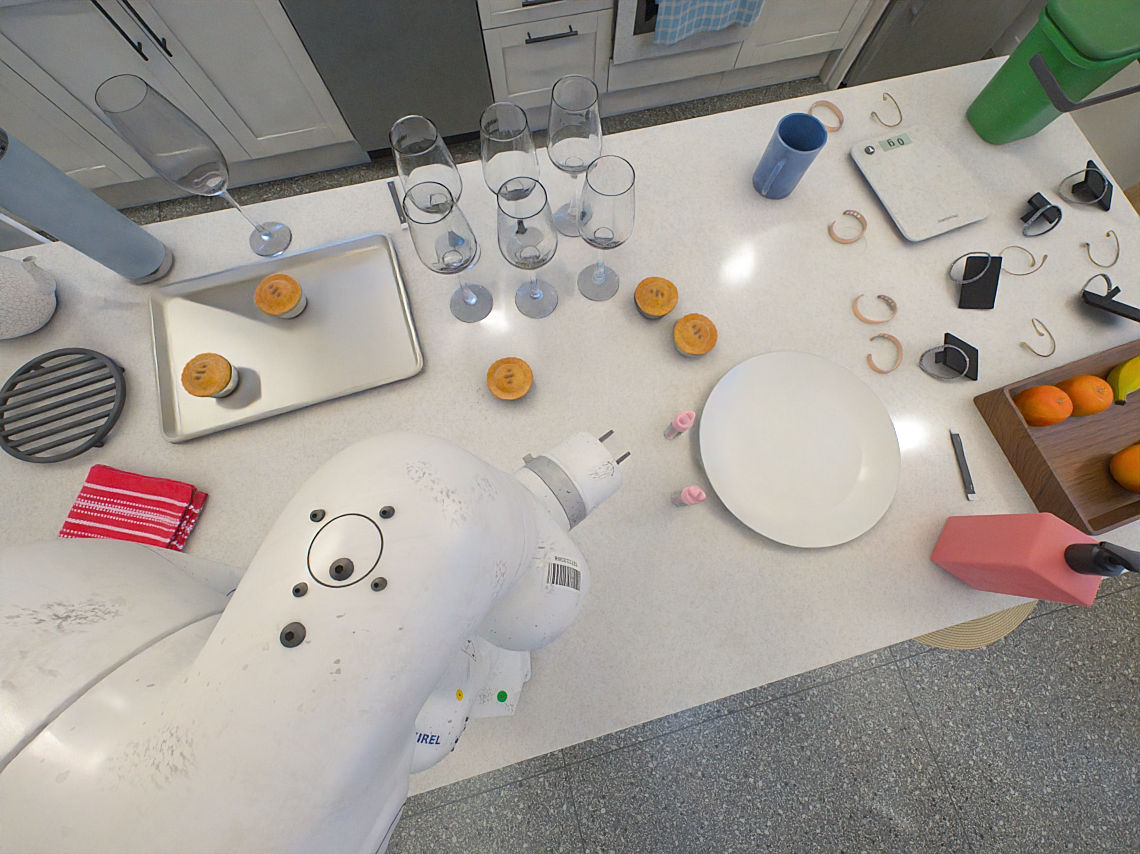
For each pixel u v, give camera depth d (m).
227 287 0.646
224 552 0.554
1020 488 0.596
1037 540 0.455
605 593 0.551
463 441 0.597
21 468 0.575
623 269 0.669
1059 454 0.606
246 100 1.439
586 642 0.537
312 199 0.689
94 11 1.154
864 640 0.544
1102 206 0.709
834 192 0.713
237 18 1.239
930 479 0.597
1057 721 1.345
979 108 0.732
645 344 0.638
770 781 1.289
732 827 1.258
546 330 0.641
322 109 1.518
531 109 1.779
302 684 0.096
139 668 0.109
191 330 0.627
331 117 1.551
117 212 0.577
